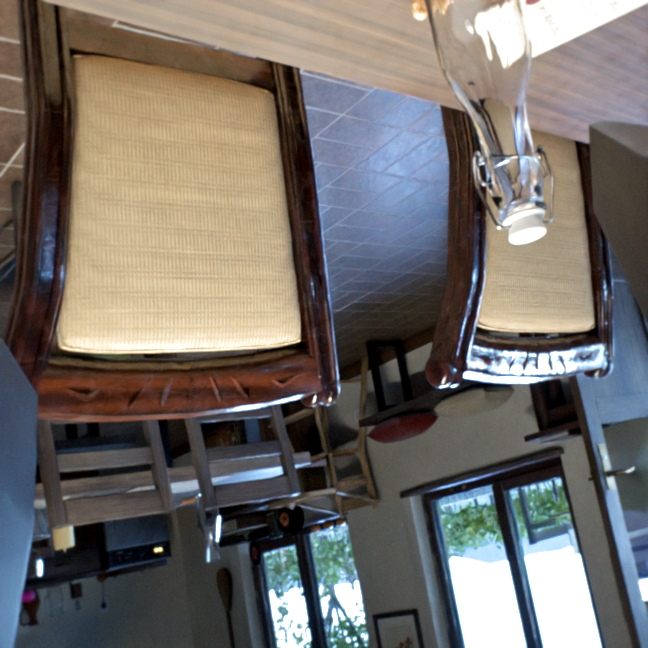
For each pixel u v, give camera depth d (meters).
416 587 5.433
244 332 1.062
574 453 4.630
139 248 0.979
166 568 7.544
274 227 1.100
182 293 1.008
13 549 0.085
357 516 5.930
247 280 1.065
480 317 1.274
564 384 4.680
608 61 0.805
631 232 0.083
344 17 0.648
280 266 1.101
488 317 1.282
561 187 1.430
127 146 0.979
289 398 1.118
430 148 2.890
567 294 1.416
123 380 0.974
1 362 0.091
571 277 1.428
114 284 0.957
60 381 0.922
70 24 0.970
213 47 2.076
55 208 0.916
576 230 1.451
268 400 1.095
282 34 0.651
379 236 3.606
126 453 2.503
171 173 1.012
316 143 2.674
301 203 1.114
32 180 0.905
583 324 1.456
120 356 2.627
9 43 1.896
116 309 0.957
